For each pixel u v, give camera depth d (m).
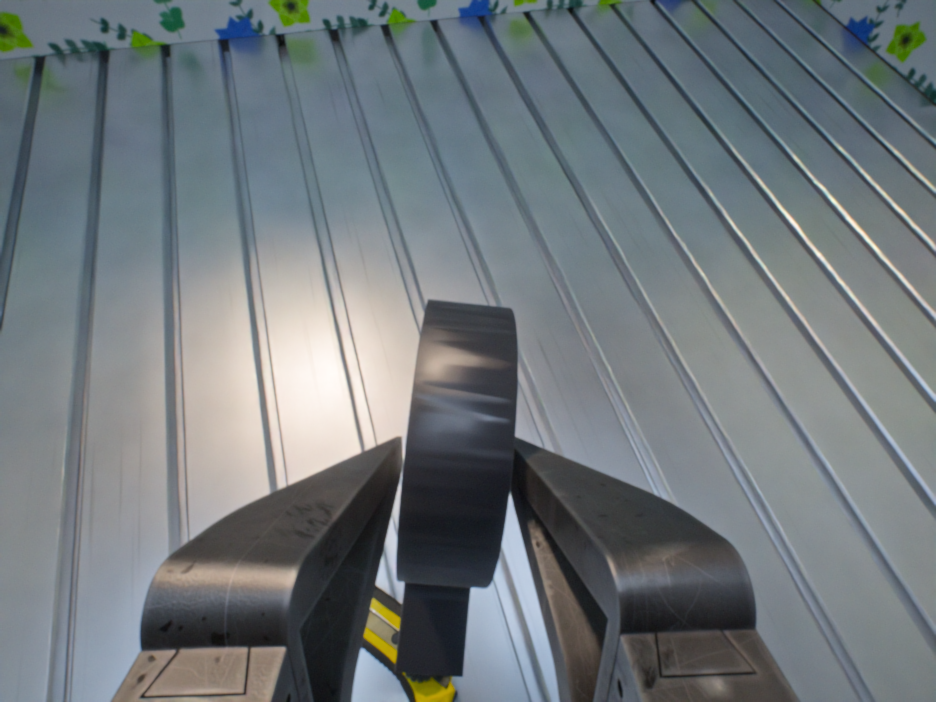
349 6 0.509
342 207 0.399
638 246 0.401
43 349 0.320
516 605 0.272
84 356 0.330
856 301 0.389
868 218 0.436
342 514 0.087
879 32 0.569
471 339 0.125
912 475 0.323
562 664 0.095
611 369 0.343
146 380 0.315
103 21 0.458
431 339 0.123
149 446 0.295
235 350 0.330
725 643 0.066
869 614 0.277
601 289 0.376
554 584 0.106
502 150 0.446
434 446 0.112
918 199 0.453
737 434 0.325
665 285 0.383
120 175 0.399
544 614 0.107
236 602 0.065
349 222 0.392
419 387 0.115
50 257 0.356
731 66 0.540
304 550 0.072
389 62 0.500
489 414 0.114
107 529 0.271
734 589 0.068
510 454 0.113
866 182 0.466
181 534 0.283
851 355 0.363
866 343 0.369
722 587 0.068
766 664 0.063
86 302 0.348
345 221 0.392
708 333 0.363
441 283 0.369
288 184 0.407
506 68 0.529
